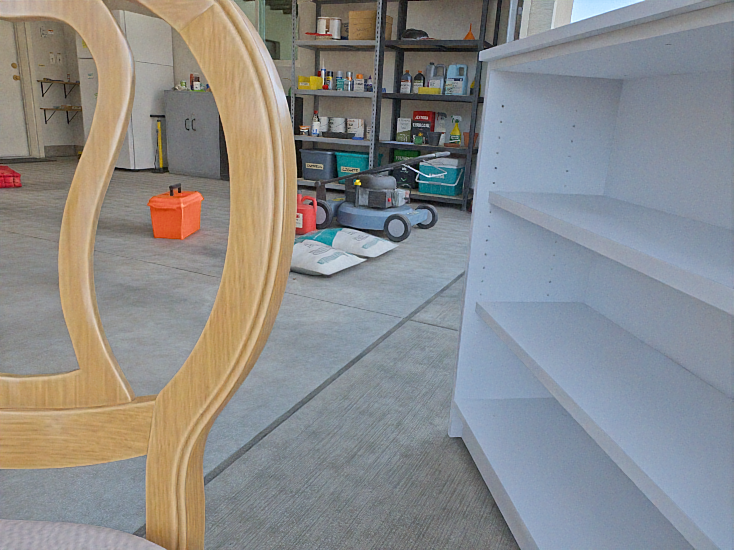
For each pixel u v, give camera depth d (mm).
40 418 441
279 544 994
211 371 415
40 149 6969
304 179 5482
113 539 411
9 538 401
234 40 389
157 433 430
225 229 3520
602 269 1224
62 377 446
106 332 1858
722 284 548
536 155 1177
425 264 2952
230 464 1218
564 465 1092
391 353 1820
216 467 1200
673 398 852
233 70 390
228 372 412
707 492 634
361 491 1146
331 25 5083
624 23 641
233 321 405
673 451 711
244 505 1087
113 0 6519
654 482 646
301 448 1280
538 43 853
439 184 4893
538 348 1013
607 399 837
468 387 1320
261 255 394
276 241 390
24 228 3243
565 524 931
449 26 4895
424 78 5038
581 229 811
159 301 2176
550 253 1249
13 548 389
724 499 624
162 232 3179
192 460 437
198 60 396
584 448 1154
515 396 1347
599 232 784
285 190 389
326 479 1177
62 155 7260
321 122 5475
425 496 1142
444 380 1653
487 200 1191
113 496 1091
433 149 4752
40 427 442
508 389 1338
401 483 1178
